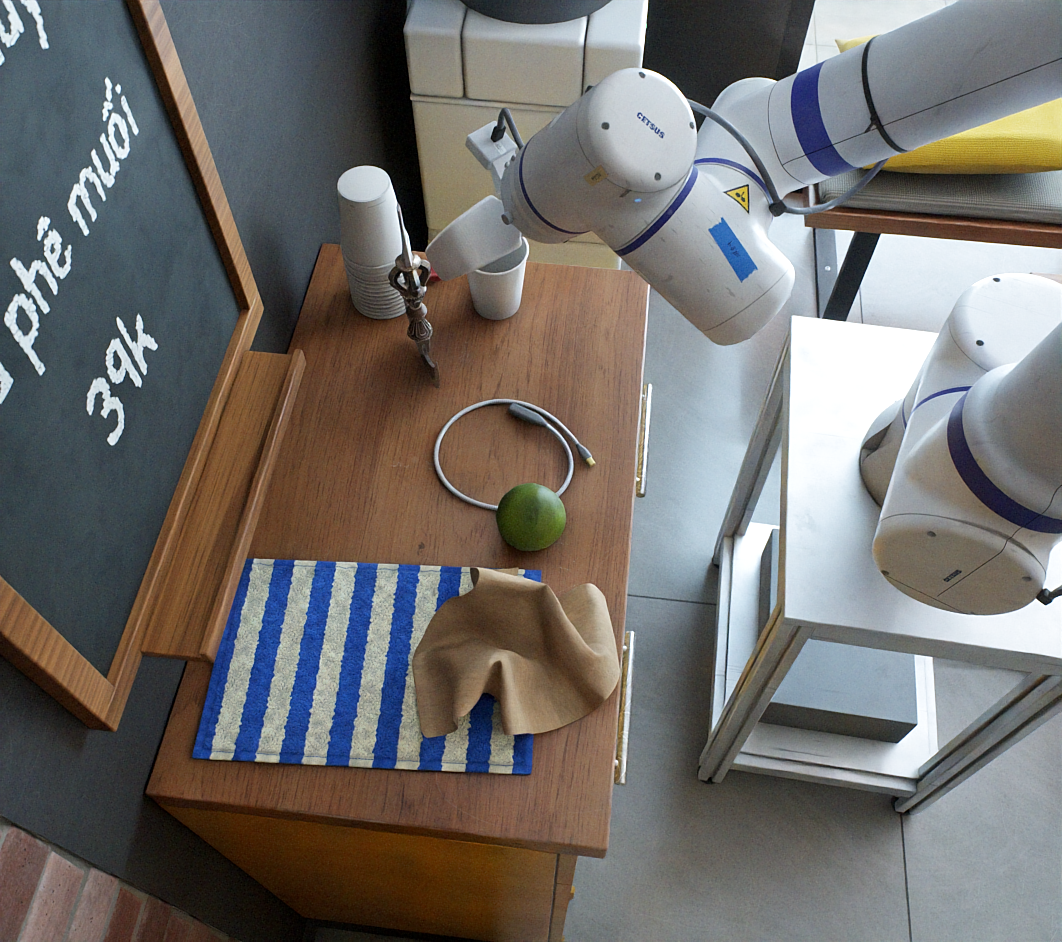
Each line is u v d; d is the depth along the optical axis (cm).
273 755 92.0
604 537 104.9
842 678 159.1
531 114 143.8
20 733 69.6
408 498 107.4
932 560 95.0
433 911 132.3
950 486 90.5
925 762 158.6
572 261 168.0
